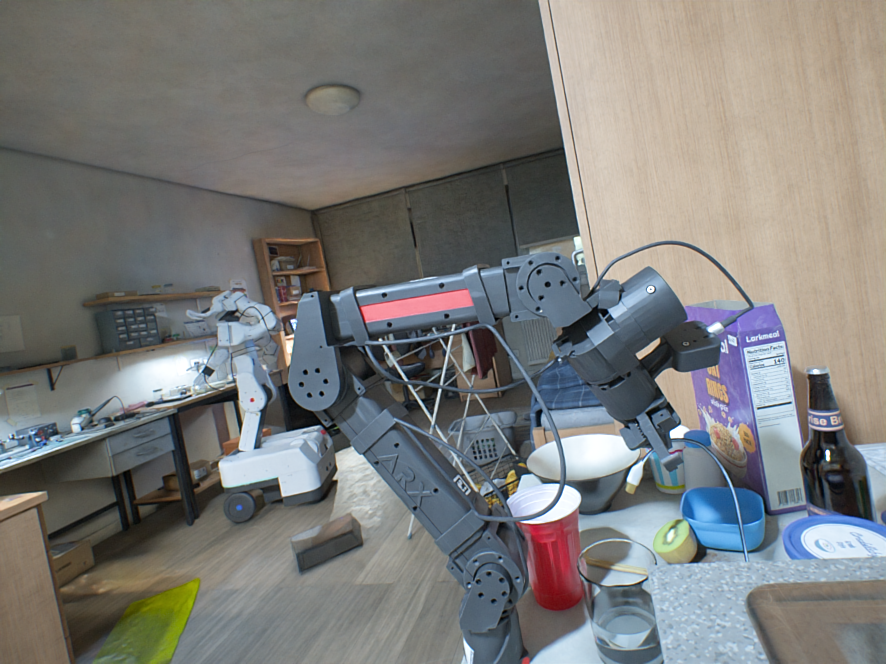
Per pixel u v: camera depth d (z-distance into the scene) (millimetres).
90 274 3173
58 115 2568
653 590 309
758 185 854
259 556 2361
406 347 4442
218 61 2346
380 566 2061
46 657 1302
